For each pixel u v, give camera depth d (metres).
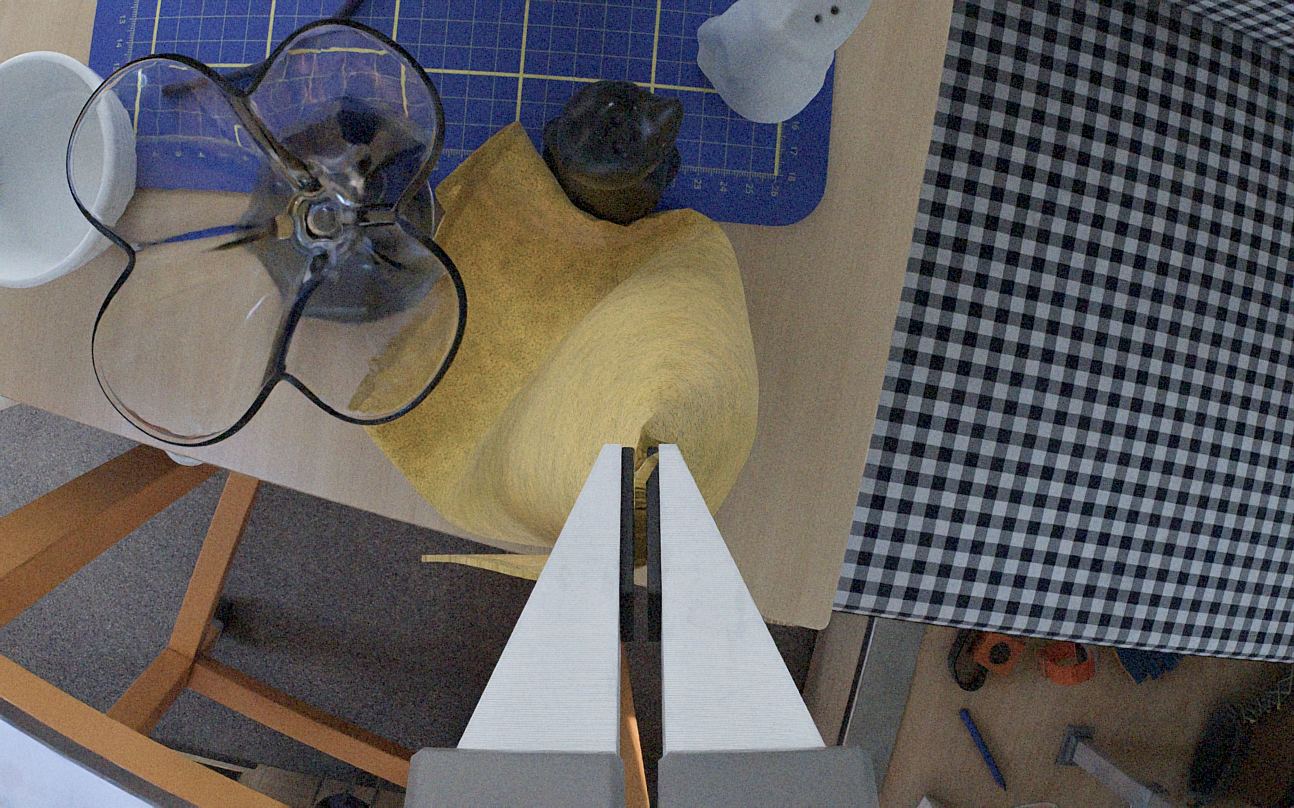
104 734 0.448
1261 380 0.789
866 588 0.783
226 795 0.458
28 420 1.394
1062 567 0.795
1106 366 0.775
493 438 0.350
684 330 0.267
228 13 0.401
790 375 0.442
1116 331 0.773
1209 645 0.818
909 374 0.762
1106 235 0.763
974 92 0.738
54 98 0.392
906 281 0.753
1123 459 0.786
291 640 1.469
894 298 0.441
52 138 0.395
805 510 0.451
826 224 0.435
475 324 0.427
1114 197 0.758
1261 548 0.807
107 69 0.399
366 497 0.436
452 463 0.426
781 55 0.328
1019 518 0.786
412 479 0.429
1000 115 0.742
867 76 0.428
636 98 0.319
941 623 0.802
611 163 0.317
